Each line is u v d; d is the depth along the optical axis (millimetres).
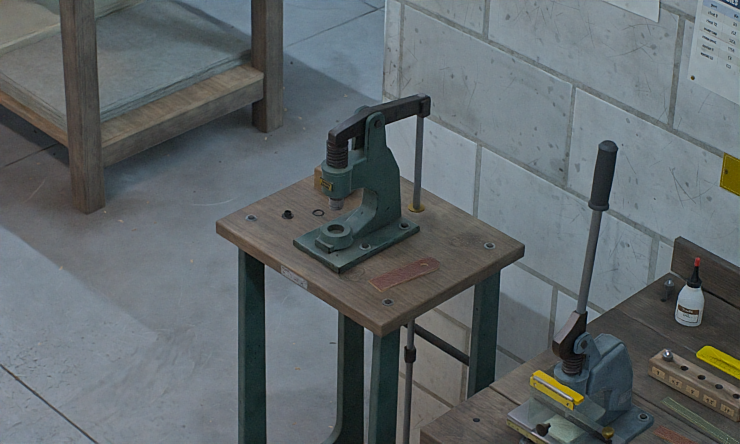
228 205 5078
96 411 4296
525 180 3547
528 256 3622
